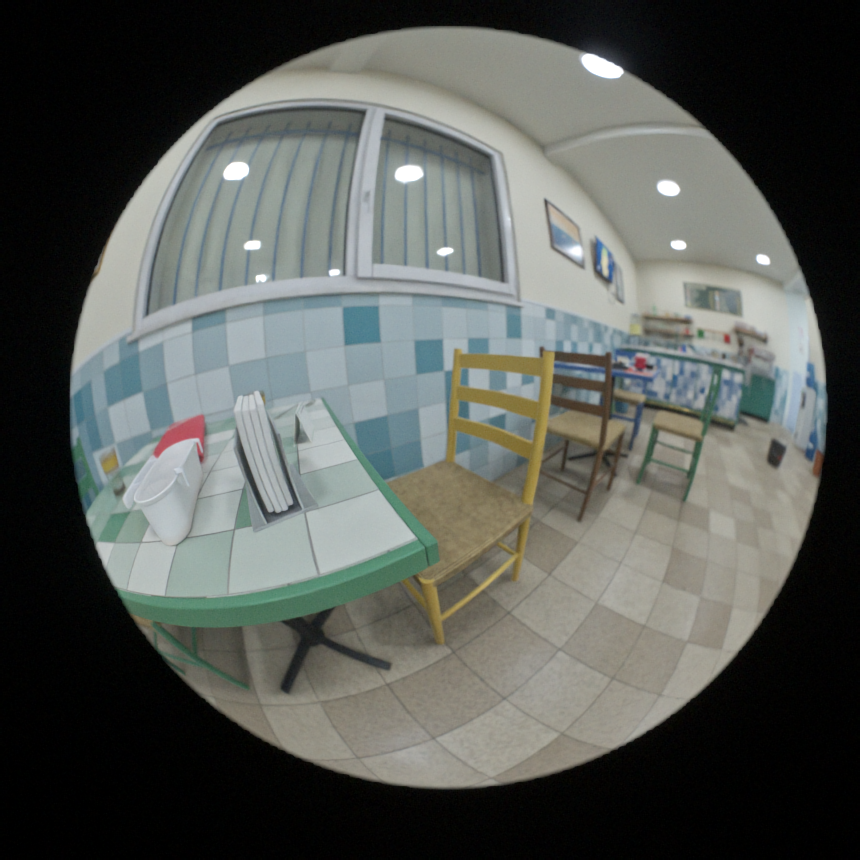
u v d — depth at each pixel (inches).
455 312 41.88
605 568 27.44
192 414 18.91
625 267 115.65
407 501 25.78
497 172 39.63
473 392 30.02
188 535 4.18
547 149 45.75
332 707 7.51
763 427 48.11
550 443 74.44
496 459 57.81
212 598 2.53
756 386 58.29
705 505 30.05
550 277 58.31
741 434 52.70
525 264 50.94
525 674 13.92
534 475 23.05
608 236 90.50
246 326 22.32
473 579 30.78
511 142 39.09
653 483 45.65
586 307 75.99
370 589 5.38
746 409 69.01
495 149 37.40
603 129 24.07
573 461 64.12
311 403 24.28
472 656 17.76
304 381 29.16
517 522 21.63
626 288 117.68
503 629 21.42
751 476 26.96
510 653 17.51
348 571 5.16
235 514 6.37
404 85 15.74
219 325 19.65
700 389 76.00
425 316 38.48
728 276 64.81
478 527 21.08
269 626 16.55
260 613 3.24
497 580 30.13
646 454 44.90
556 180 54.59
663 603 15.75
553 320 62.25
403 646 19.23
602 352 93.44
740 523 17.70
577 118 24.18
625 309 117.41
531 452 23.18
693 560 19.49
